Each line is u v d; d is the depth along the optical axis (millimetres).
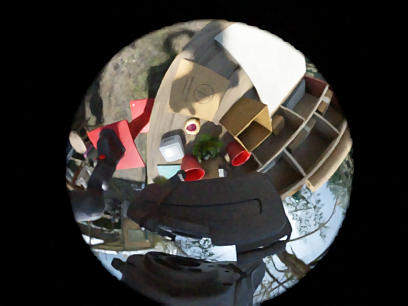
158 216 55
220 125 264
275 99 179
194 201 68
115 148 195
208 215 56
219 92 149
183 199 72
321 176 90
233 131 190
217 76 110
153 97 505
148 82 341
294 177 251
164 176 390
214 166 324
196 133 261
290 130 271
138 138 782
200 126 243
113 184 1063
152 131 189
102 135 115
